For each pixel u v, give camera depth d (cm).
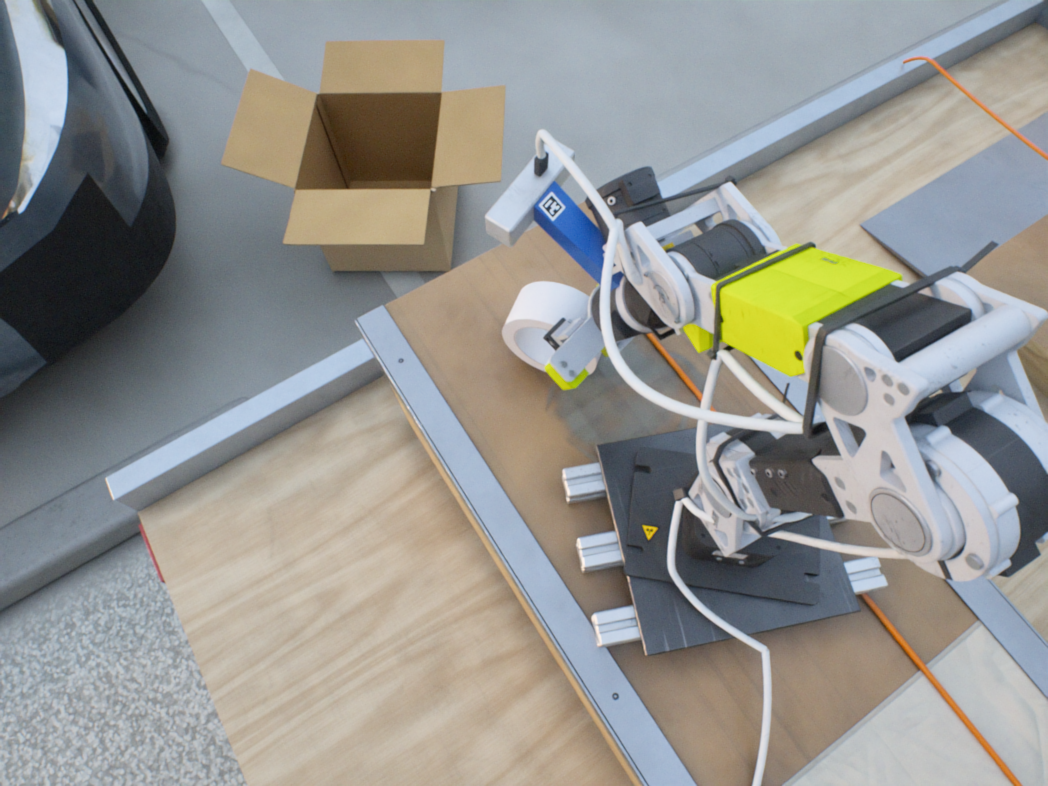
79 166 105.7
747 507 46.5
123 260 120.5
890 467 30.6
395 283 164.2
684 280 40.6
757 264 38.5
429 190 138.1
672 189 109.1
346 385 98.3
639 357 74.3
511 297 77.9
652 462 64.0
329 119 158.1
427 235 151.8
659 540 60.9
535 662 84.3
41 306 111.4
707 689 59.9
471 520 86.1
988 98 126.1
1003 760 56.8
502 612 87.0
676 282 40.5
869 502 32.0
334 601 87.8
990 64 130.2
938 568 31.2
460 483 68.1
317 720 81.7
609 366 73.9
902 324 29.8
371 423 98.6
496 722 81.4
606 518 66.7
